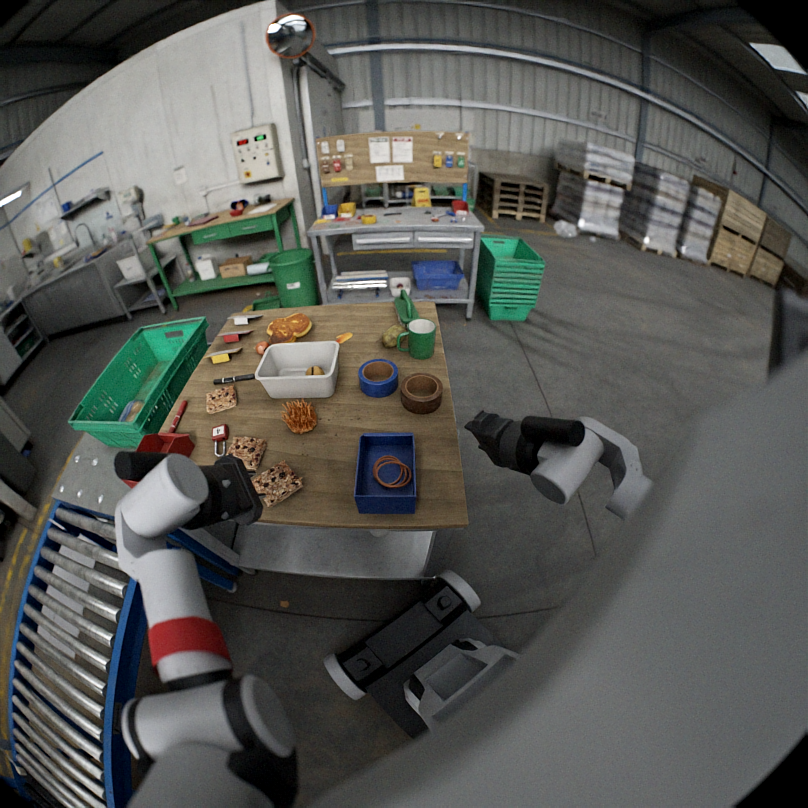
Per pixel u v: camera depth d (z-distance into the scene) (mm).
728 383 1854
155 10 1586
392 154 2000
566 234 4363
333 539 1158
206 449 740
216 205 2736
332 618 1104
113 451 972
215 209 2769
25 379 2566
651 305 2744
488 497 1450
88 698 361
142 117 1821
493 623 1046
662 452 1501
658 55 2105
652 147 3961
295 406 828
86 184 2203
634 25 1739
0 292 2360
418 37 3224
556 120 4177
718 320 2617
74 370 2506
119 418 1039
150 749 94
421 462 691
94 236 2742
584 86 3426
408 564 1077
